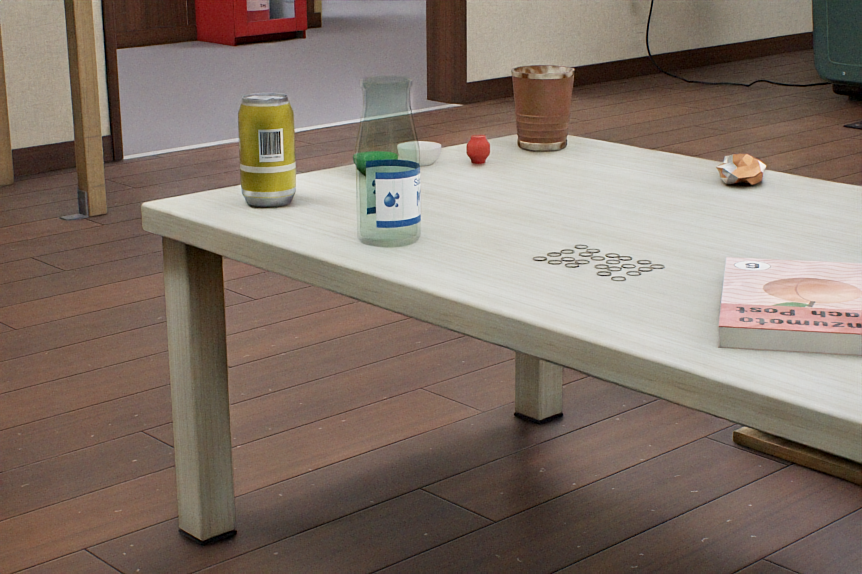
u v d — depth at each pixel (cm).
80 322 227.8
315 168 335.2
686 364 100.5
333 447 179.4
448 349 213.9
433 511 161.9
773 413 95.1
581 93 432.4
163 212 145.0
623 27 453.7
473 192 150.9
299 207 145.4
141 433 184.3
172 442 181.4
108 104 342.2
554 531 156.9
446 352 212.7
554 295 116.2
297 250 130.2
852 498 164.1
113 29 338.2
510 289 117.8
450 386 199.3
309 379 202.4
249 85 453.1
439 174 159.3
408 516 160.8
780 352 102.7
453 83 414.4
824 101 414.9
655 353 102.7
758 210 142.3
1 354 213.7
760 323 103.7
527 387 186.0
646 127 379.6
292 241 132.9
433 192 151.1
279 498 165.5
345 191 151.9
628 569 148.5
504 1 418.6
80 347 216.4
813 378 97.6
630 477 170.1
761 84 445.1
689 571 148.0
